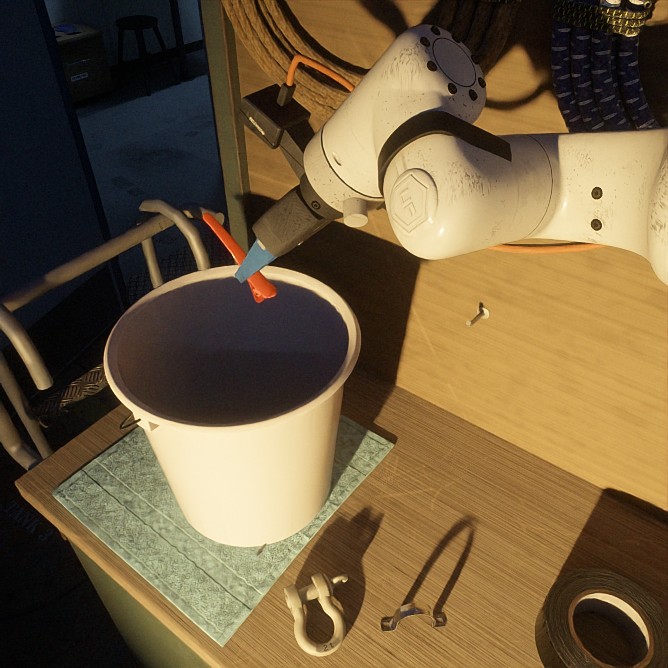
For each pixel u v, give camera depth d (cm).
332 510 78.6
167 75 464.8
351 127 40.9
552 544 75.5
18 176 173.3
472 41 55.8
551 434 82.1
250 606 68.9
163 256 270.1
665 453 72.5
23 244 181.0
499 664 64.7
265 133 47.9
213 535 73.8
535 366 77.4
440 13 56.4
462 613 68.9
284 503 69.1
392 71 37.1
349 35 68.0
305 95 71.6
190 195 314.6
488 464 85.0
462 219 34.8
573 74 52.4
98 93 415.2
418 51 36.4
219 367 83.0
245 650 65.7
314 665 64.5
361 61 68.9
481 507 79.6
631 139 36.4
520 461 85.4
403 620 68.2
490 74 60.8
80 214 200.3
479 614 68.8
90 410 200.3
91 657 141.0
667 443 71.6
